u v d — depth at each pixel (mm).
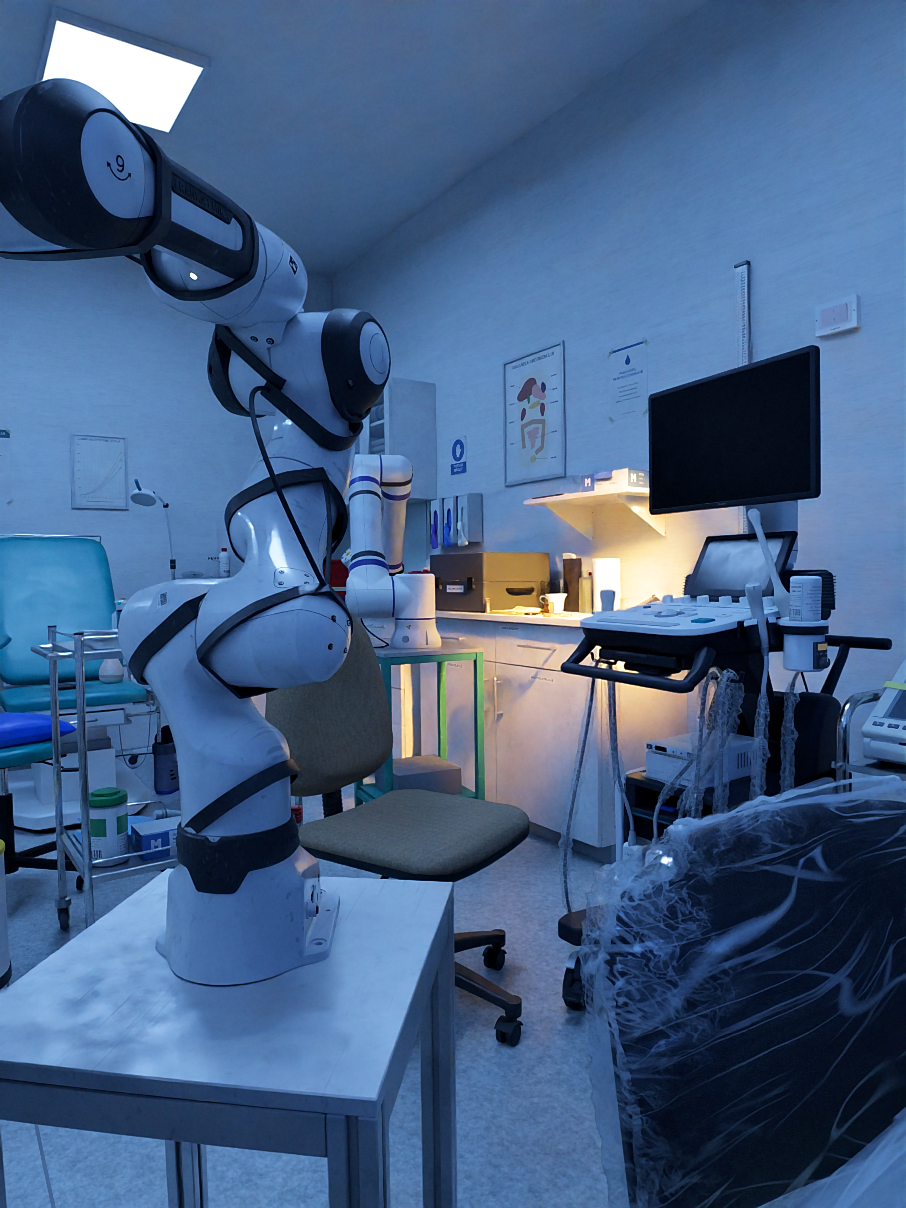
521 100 3437
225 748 743
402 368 4725
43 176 461
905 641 2325
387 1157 600
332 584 4961
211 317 755
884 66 2301
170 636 748
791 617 1486
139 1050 627
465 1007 1892
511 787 3173
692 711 2999
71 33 2874
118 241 519
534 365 3699
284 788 781
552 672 2943
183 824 764
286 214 4515
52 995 711
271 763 762
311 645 713
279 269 773
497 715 3237
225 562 4863
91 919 1966
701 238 2889
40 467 4476
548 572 3549
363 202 4386
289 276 792
